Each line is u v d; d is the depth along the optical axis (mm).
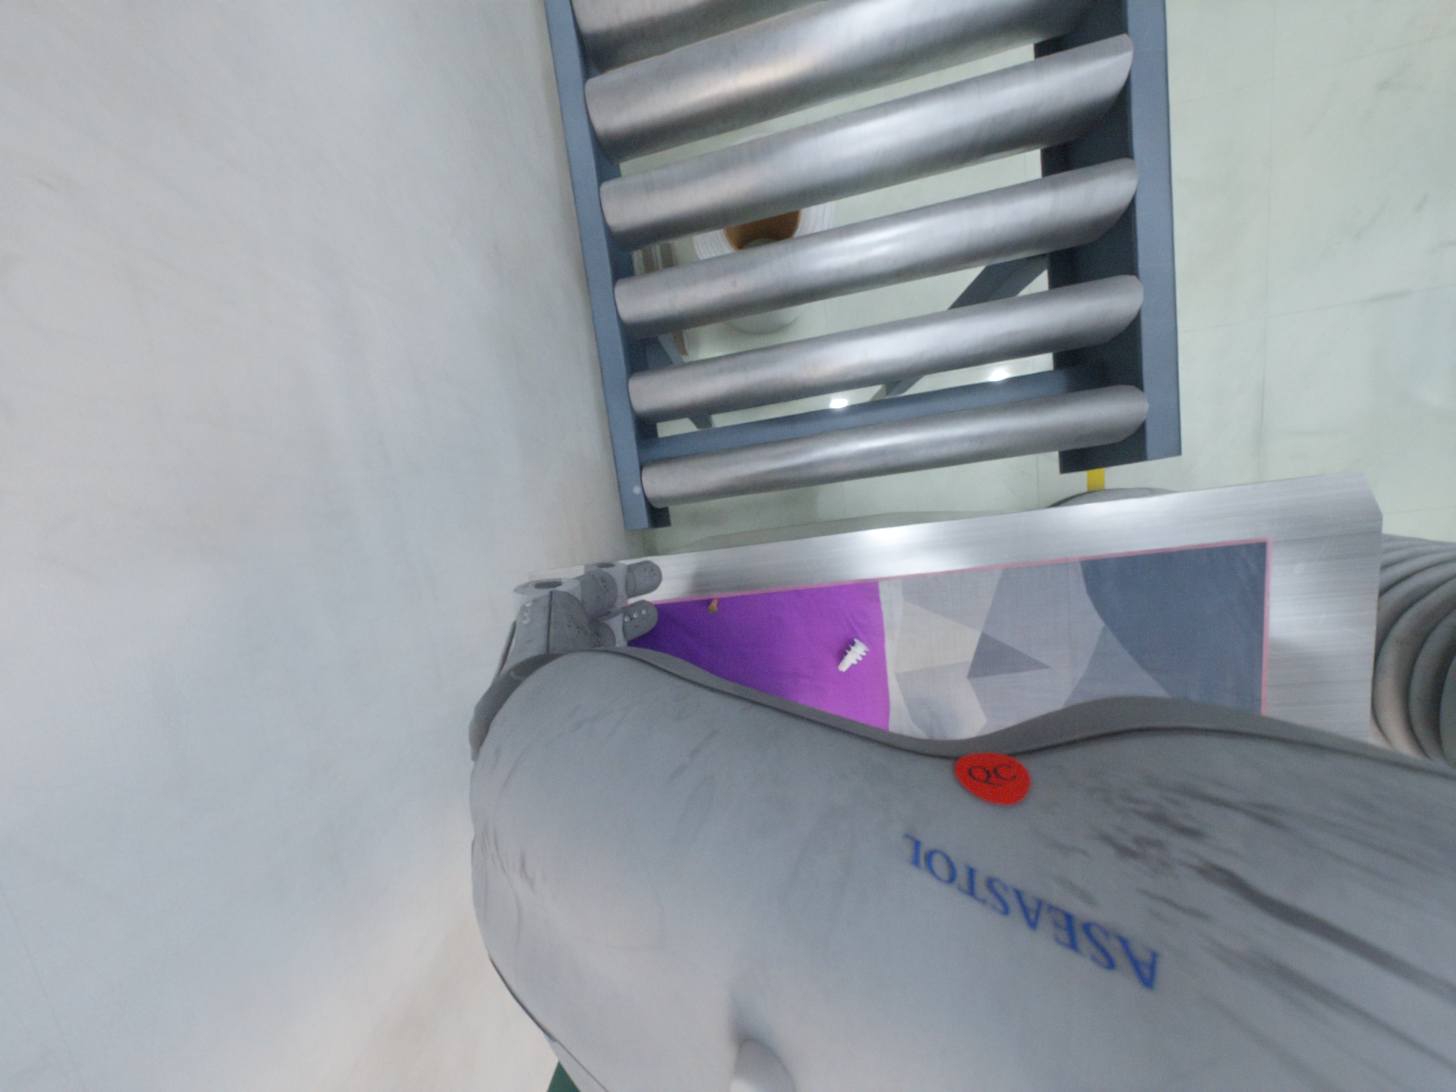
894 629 270
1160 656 249
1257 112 794
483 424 464
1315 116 782
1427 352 809
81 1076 167
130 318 206
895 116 246
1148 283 242
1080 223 247
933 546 263
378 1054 278
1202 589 241
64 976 166
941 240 253
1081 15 250
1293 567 233
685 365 284
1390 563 459
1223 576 238
